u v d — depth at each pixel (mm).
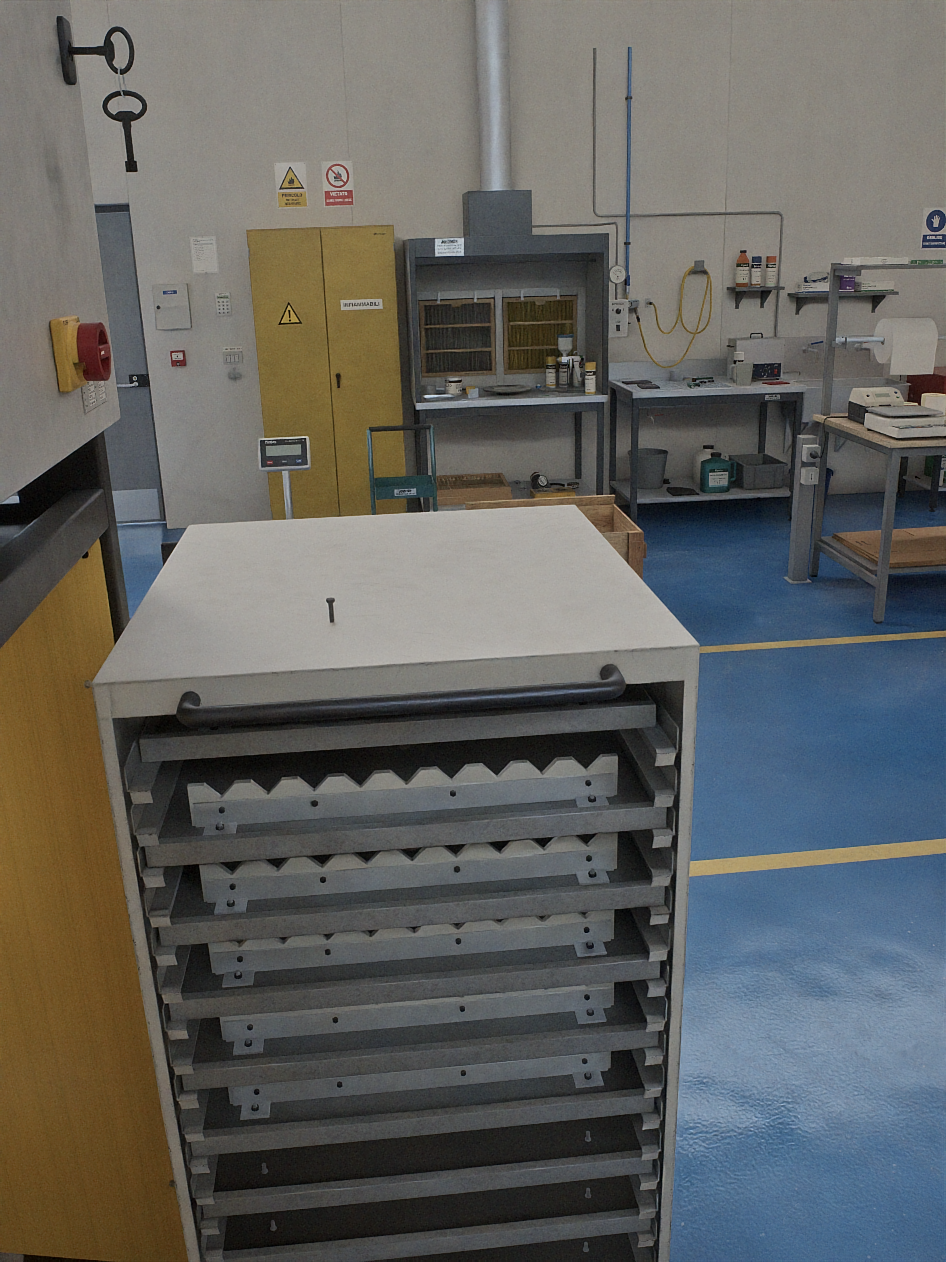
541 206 7063
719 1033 2555
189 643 1037
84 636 1283
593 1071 1240
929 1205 2063
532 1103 1170
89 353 964
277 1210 1177
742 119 7007
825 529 6980
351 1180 1187
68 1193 1557
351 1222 1264
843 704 4349
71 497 1193
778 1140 2237
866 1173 2145
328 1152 1254
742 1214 2065
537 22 6695
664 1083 1219
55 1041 1467
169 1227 1597
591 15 6712
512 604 1122
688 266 7285
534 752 1232
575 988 1206
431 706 932
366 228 6556
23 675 1292
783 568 6177
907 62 6987
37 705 1306
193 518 7507
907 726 4134
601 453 6835
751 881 3165
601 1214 1239
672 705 1094
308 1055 1124
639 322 7203
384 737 1053
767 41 6863
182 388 7212
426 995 1103
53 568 1022
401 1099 1211
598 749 1234
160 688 953
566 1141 1260
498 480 7327
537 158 6963
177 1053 1102
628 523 5150
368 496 7104
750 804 3601
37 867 1377
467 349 7113
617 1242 1329
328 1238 1243
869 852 3291
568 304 7089
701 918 3000
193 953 1185
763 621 5327
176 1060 1089
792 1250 1983
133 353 7299
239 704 925
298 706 923
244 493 7487
